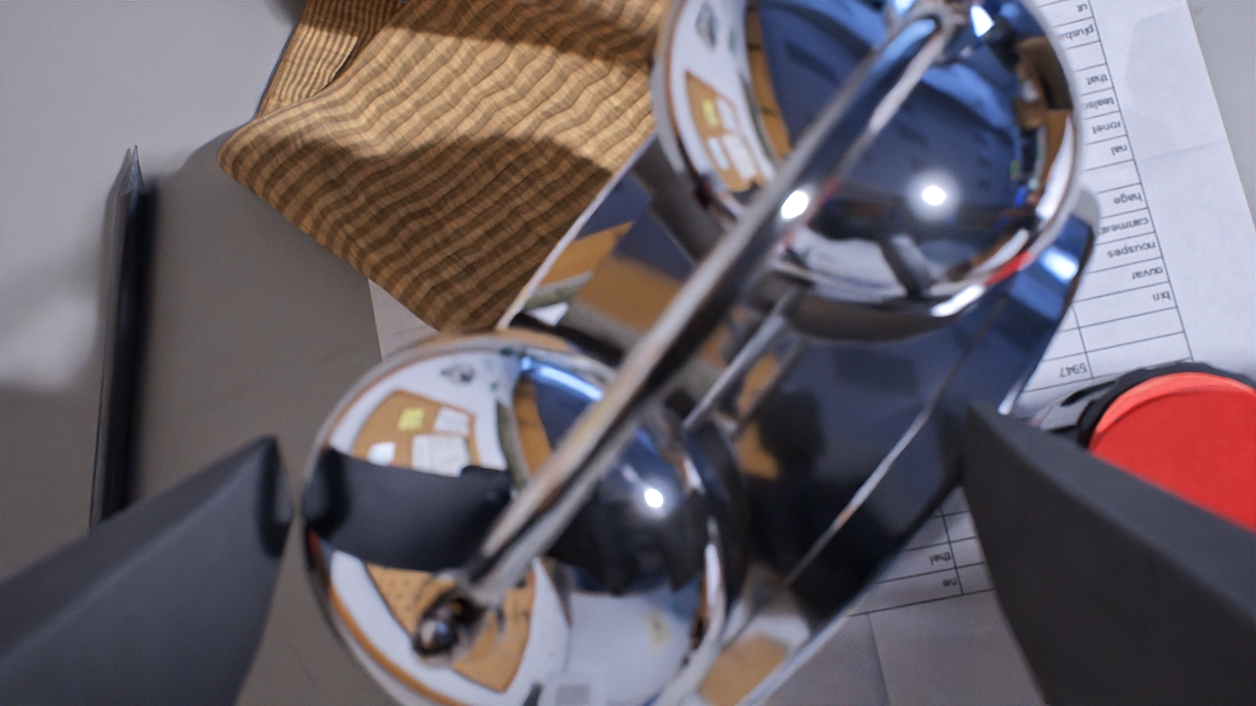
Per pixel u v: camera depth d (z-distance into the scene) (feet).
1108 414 0.504
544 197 0.757
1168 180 0.725
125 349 0.794
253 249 0.811
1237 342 0.705
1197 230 0.718
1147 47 0.738
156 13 0.848
